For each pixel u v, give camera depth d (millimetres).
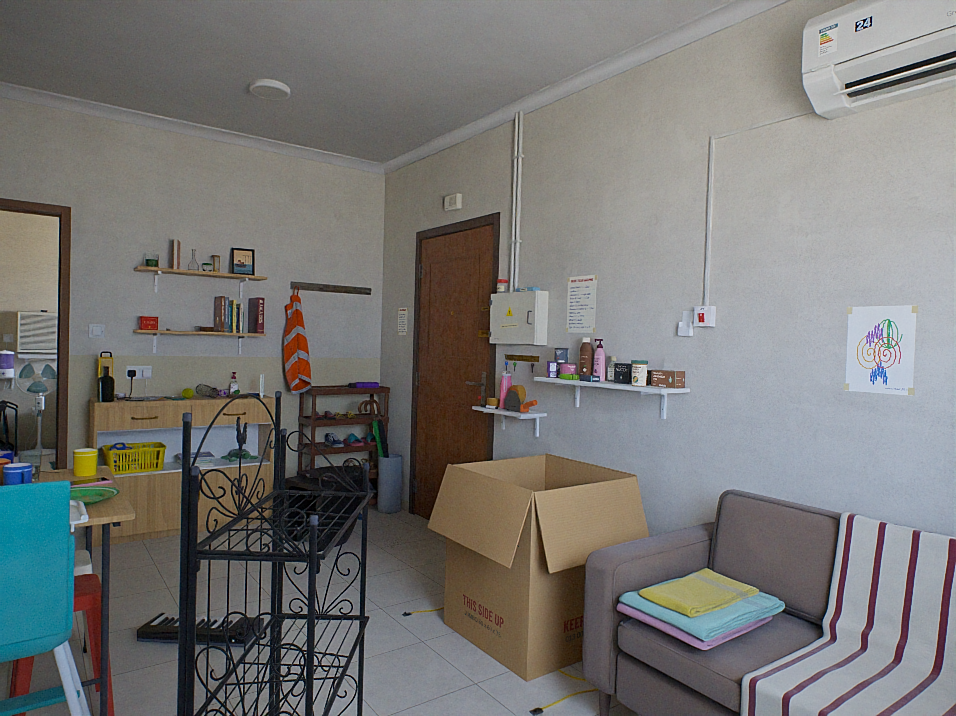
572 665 2549
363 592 1841
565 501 2474
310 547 1274
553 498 2444
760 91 2498
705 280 2677
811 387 2322
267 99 3748
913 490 2052
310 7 2688
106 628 1984
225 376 4441
